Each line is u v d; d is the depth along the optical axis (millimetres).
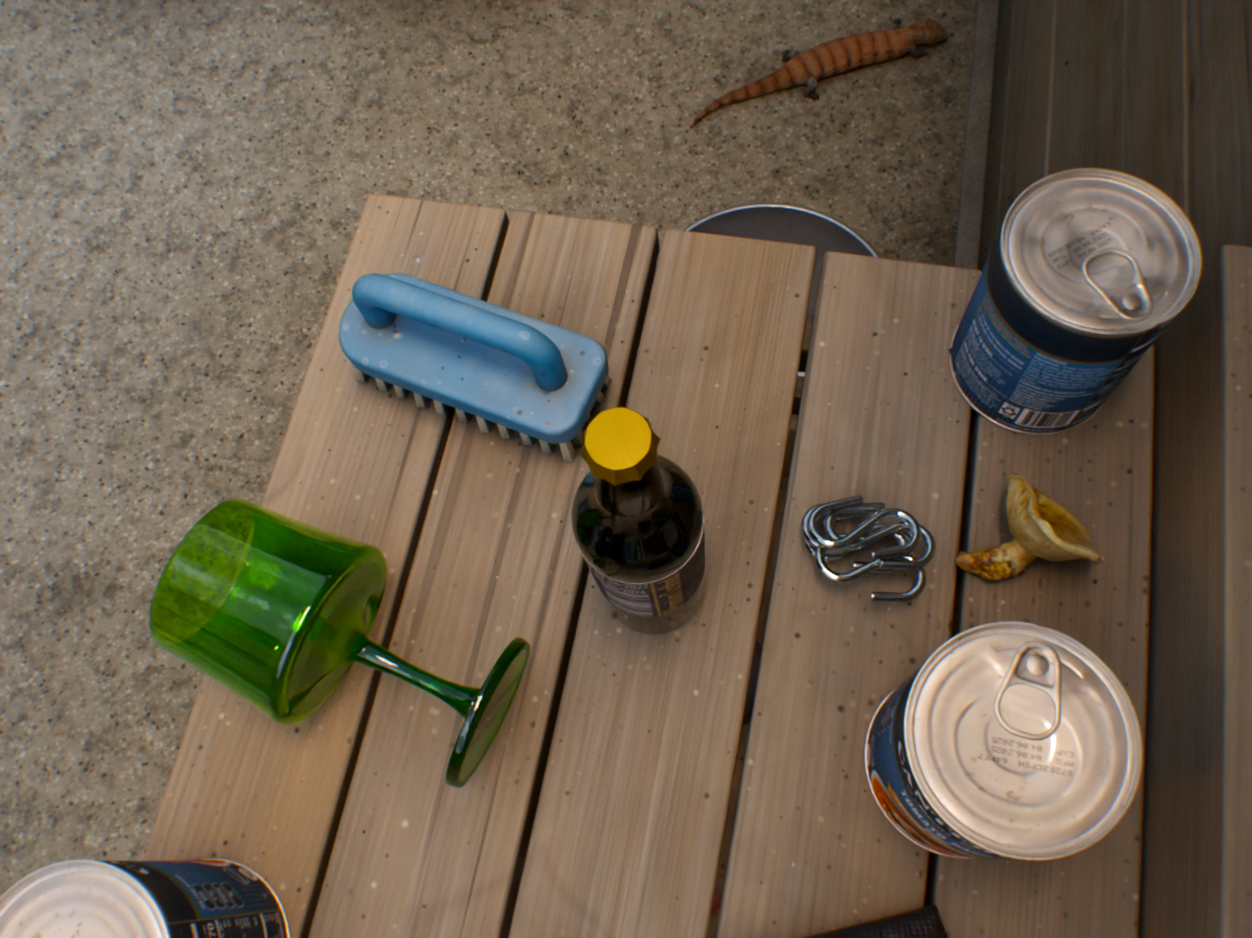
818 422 546
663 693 500
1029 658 383
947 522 519
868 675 495
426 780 495
